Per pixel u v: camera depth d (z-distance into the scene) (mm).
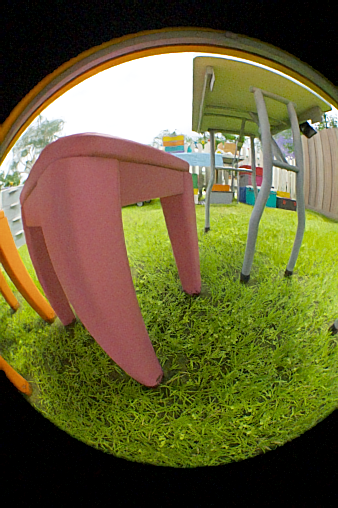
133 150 87
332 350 110
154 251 585
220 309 297
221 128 551
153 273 416
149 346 126
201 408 94
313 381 76
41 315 183
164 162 136
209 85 181
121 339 88
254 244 323
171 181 168
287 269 364
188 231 249
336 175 1063
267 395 90
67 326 201
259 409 77
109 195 78
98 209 71
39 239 139
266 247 569
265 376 127
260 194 278
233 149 1686
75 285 64
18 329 117
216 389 132
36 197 62
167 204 233
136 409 93
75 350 165
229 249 562
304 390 72
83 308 70
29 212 83
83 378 115
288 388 90
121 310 92
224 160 1883
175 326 237
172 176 168
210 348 193
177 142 1720
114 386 122
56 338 173
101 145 59
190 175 228
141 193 116
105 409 77
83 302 68
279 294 306
